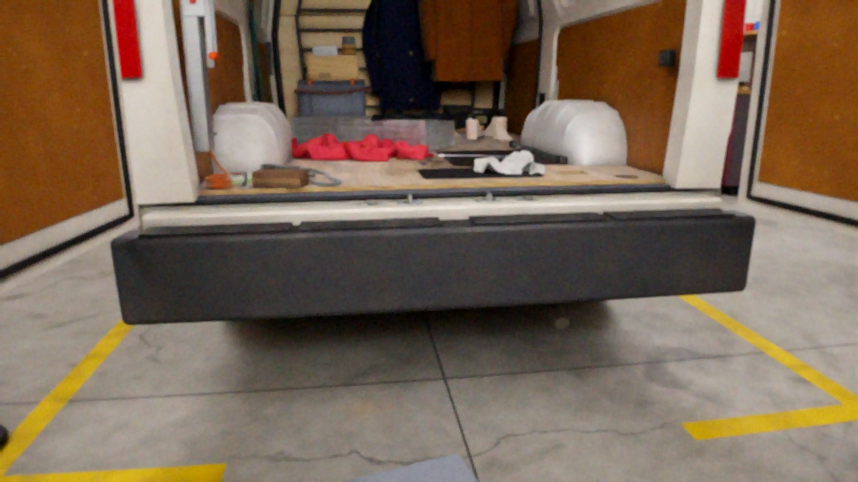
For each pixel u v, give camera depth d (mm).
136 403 1618
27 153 900
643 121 1909
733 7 1509
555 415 1564
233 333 2099
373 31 3451
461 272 1444
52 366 1830
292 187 1543
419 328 2144
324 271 1394
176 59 1426
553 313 1581
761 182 1402
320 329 2136
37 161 925
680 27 1686
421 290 1442
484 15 3246
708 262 1537
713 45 1545
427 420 1545
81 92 1050
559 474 1320
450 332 2108
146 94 1381
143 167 1425
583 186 1639
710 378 1752
